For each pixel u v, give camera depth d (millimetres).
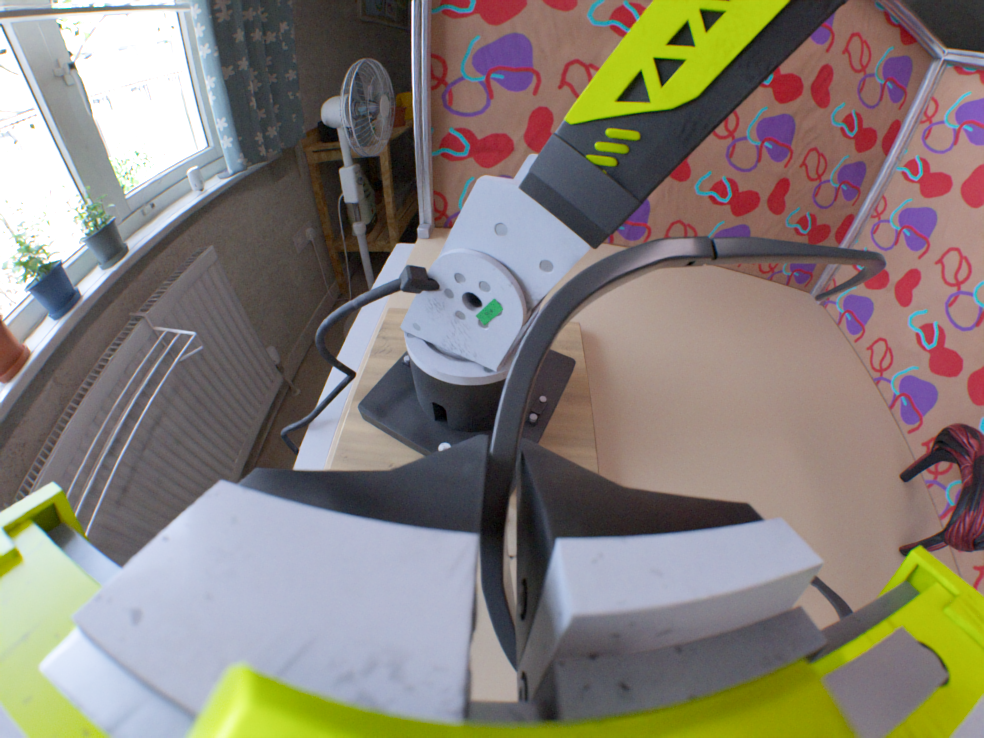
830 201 369
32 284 232
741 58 50
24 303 238
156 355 522
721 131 343
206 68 419
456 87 343
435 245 479
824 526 218
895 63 150
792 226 429
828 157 313
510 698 149
